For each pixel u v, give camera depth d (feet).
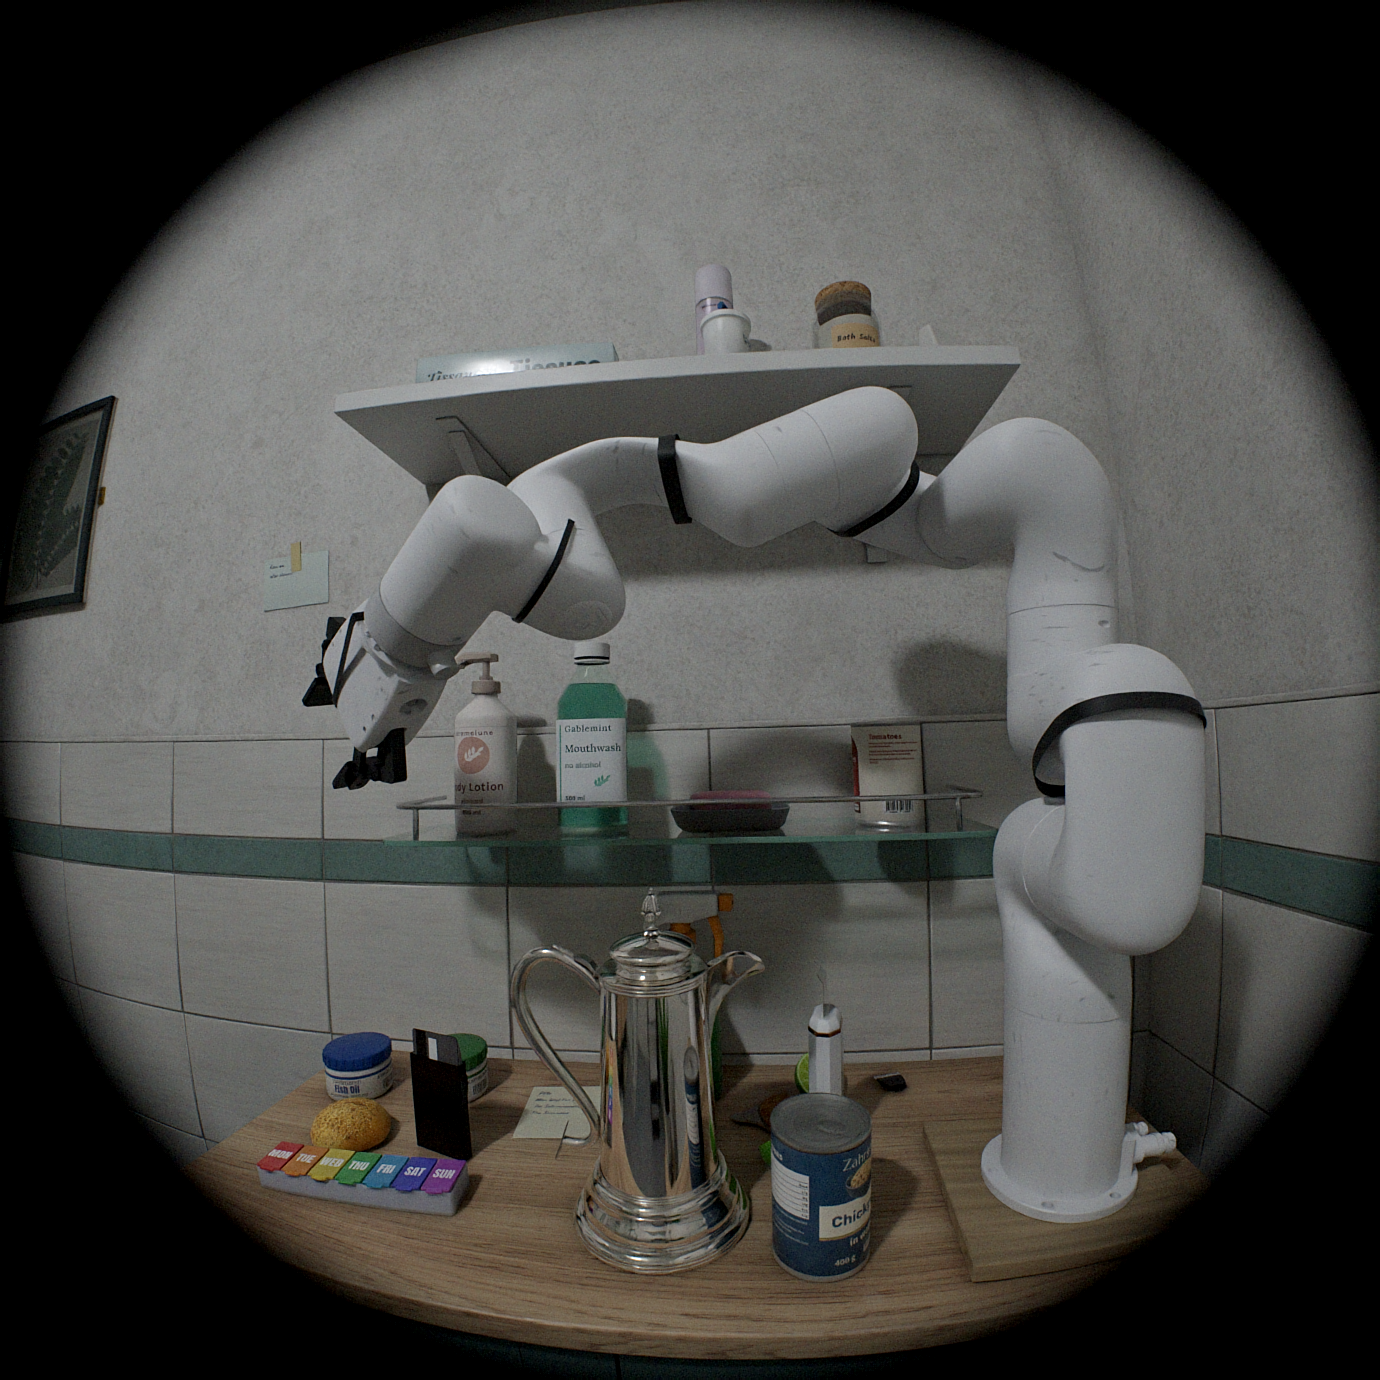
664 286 2.674
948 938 2.324
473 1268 1.278
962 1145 1.648
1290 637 1.604
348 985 2.467
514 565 1.315
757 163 2.704
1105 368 2.458
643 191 2.730
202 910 2.542
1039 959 1.435
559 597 1.411
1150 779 1.162
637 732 2.476
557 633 1.516
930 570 2.482
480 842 1.983
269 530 2.709
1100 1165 1.309
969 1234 1.287
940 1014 2.299
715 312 2.040
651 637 2.538
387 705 1.502
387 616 1.380
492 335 2.712
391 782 1.598
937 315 2.576
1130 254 2.151
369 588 2.644
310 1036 2.459
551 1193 1.586
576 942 2.420
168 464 2.792
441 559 1.272
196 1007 2.506
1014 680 1.555
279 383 2.778
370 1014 2.450
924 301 2.585
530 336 2.697
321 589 2.656
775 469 1.458
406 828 2.507
